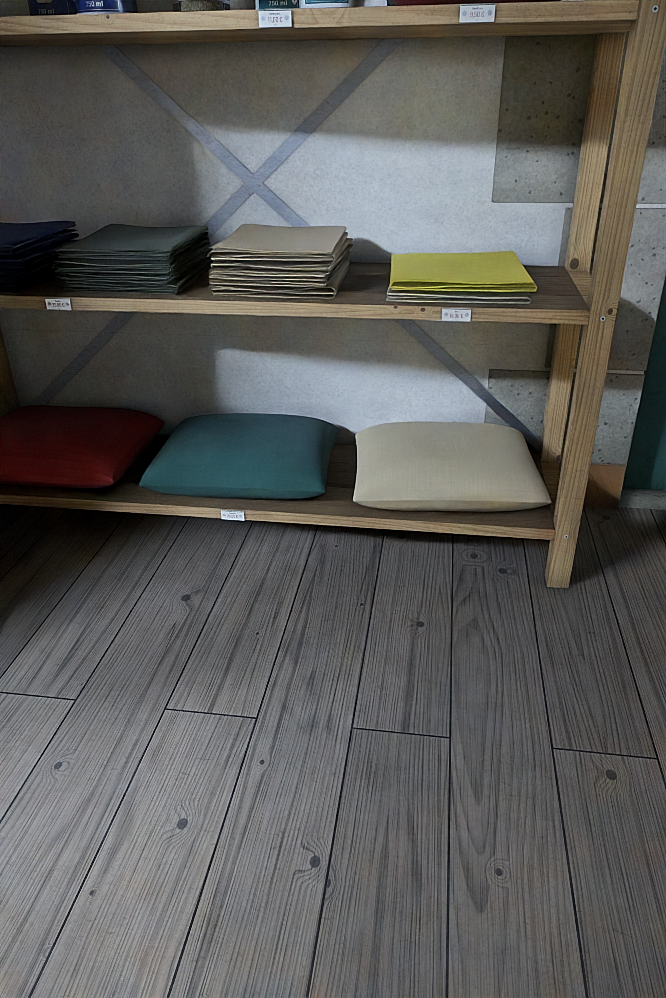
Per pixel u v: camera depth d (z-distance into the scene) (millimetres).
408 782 1110
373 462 1535
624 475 1774
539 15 1061
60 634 1421
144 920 931
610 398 1685
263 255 1329
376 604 1491
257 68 1462
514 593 1518
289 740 1184
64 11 1302
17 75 1532
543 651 1362
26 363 1859
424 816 1059
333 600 1505
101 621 1454
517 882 970
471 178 1504
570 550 1485
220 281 1366
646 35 1053
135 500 1595
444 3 1093
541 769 1129
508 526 1484
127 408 1881
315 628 1428
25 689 1292
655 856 1000
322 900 951
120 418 1732
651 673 1308
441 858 1001
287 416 1720
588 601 1492
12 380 1880
